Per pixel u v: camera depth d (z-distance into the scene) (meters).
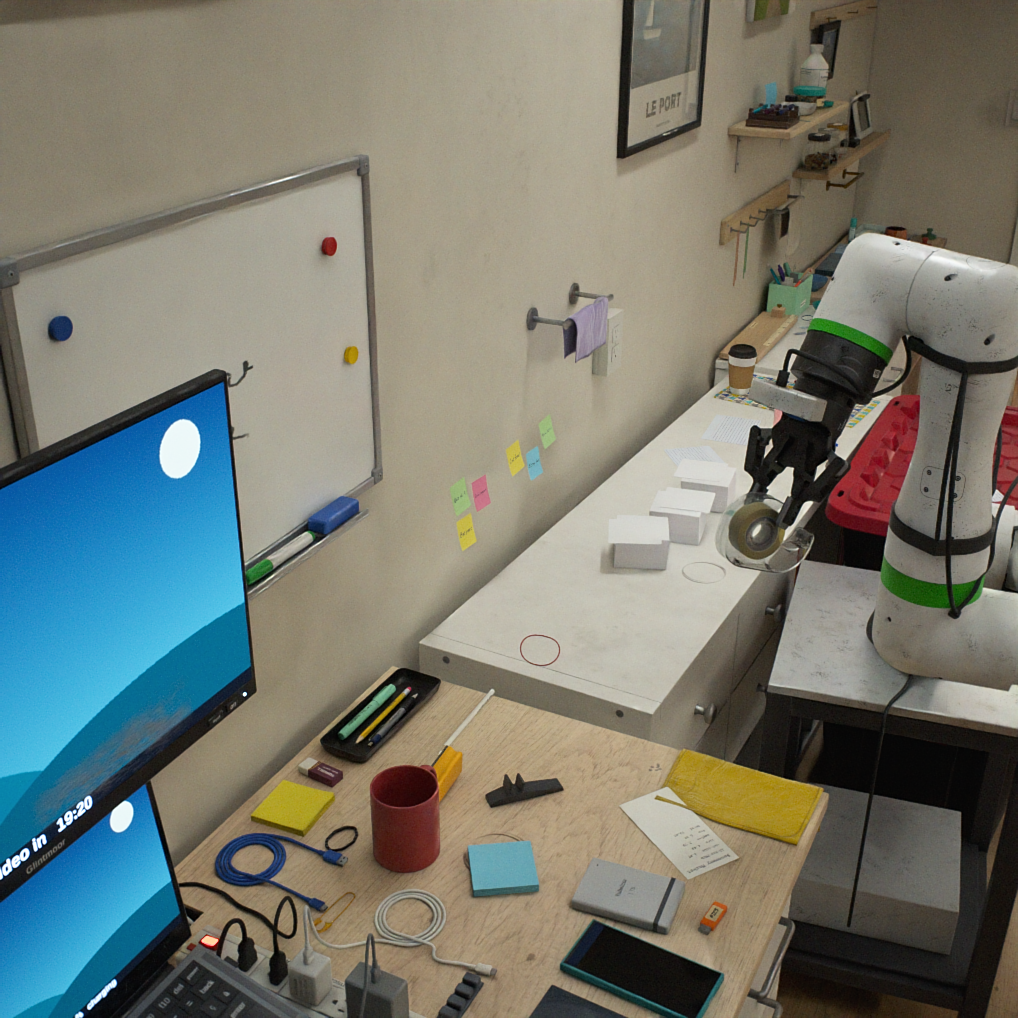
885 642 1.562
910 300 1.386
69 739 0.953
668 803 1.567
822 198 3.897
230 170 1.345
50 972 1.031
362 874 1.453
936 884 2.130
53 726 0.934
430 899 1.412
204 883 1.437
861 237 1.456
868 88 4.174
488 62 1.807
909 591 1.506
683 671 1.836
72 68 1.120
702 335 3.035
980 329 1.341
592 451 2.515
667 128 2.505
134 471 0.957
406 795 1.501
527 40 1.903
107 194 1.191
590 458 2.513
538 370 2.193
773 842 1.506
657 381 2.796
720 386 2.936
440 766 1.578
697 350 3.023
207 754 1.527
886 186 4.273
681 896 1.411
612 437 2.605
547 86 1.997
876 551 2.315
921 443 1.453
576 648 1.892
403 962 1.331
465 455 2.001
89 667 0.957
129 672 1.001
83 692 0.957
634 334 2.598
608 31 2.168
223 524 1.073
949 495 1.336
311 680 1.714
